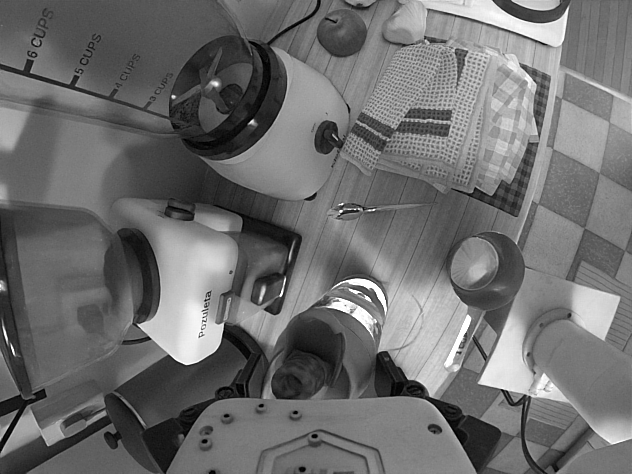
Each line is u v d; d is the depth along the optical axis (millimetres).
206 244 167
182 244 164
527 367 288
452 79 195
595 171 722
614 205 690
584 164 745
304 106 205
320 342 116
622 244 679
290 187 260
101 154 234
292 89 186
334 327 101
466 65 191
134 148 274
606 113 657
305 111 208
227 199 378
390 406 80
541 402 849
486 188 234
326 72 304
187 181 387
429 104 216
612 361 142
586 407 144
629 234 659
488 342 984
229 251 186
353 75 291
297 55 319
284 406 84
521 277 191
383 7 263
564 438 774
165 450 72
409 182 277
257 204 357
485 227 246
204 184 396
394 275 291
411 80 223
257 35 360
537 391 259
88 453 235
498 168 218
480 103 198
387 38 249
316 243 326
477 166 215
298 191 278
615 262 699
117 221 200
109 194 266
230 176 259
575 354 192
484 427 77
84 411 262
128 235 176
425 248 275
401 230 285
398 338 292
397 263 289
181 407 229
